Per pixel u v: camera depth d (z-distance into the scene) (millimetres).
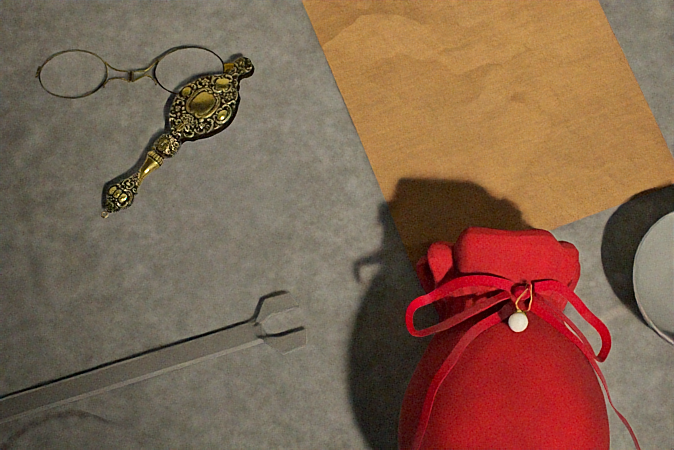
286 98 804
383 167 792
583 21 818
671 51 815
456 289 704
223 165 793
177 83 806
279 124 800
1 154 793
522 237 702
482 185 790
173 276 775
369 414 755
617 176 792
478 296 701
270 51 812
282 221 784
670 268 774
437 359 685
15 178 790
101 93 804
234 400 756
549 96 805
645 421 755
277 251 779
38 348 763
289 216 785
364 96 803
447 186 789
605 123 801
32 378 758
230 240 781
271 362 762
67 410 754
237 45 813
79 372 759
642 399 758
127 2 820
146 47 812
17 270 775
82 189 788
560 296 712
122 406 755
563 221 784
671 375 762
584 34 816
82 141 796
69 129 798
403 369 762
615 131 799
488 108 802
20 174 790
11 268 775
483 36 815
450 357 676
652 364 763
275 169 792
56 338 764
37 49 812
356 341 766
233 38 814
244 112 802
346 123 800
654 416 756
